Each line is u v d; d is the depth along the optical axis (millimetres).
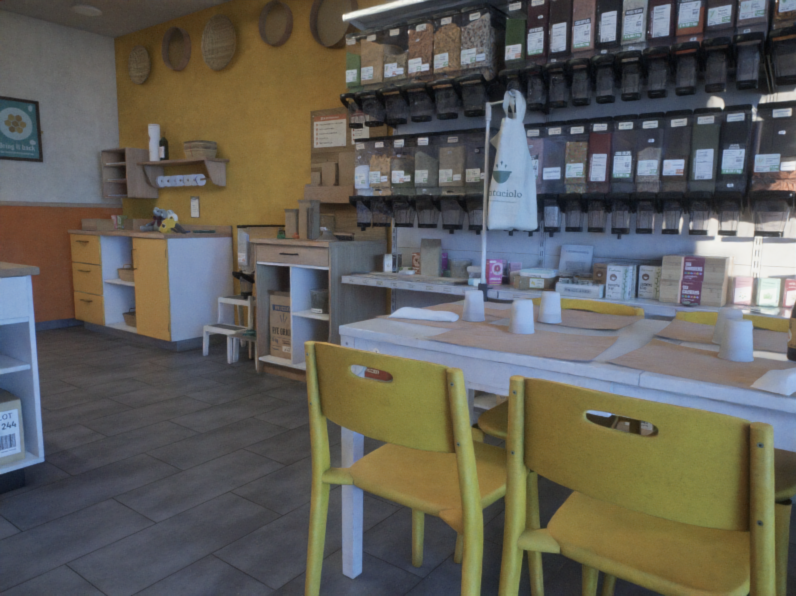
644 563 1044
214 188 4896
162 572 1739
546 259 3166
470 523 1147
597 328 1624
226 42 4613
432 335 1515
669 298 2469
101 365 4087
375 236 3896
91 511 2089
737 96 2571
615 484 954
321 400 1345
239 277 4154
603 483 967
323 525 1423
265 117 4446
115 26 5213
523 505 1122
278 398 3405
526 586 1696
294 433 2862
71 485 2285
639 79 2661
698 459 870
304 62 4153
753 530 849
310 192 4088
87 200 5506
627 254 2914
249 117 4552
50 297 5322
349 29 3819
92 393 3452
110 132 5620
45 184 5203
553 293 1695
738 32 2157
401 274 3371
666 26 2263
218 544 1891
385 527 2008
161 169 5273
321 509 1410
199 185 4854
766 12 2078
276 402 3332
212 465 2485
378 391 1190
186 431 2869
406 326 1635
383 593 1656
